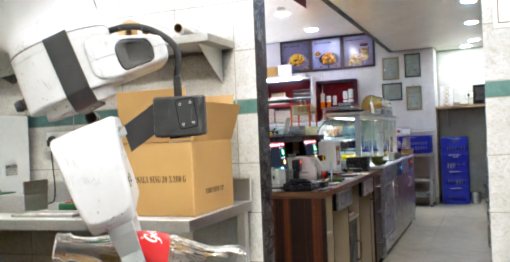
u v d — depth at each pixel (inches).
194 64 106.80
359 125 217.25
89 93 19.38
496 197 88.67
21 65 19.38
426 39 340.23
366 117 229.46
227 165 95.94
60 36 19.03
